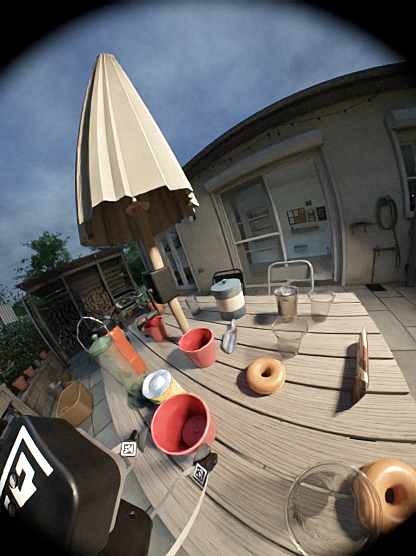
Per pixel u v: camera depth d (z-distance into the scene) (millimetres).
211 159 1577
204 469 61
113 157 140
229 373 289
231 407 200
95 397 858
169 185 210
